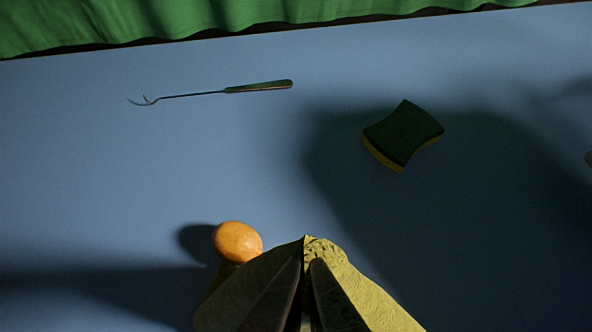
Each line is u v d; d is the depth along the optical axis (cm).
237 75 49.5
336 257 9.1
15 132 44.8
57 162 42.1
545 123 43.8
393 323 12.3
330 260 8.9
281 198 38.9
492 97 46.3
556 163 40.6
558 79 47.8
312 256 8.8
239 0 50.5
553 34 52.9
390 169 40.6
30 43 52.0
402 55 51.0
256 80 48.9
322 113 45.4
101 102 47.3
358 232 36.6
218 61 51.1
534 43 51.9
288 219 37.5
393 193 39.0
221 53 52.0
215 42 53.4
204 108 46.3
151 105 46.8
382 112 45.3
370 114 45.1
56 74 50.4
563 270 34.0
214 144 43.1
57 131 44.7
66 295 33.7
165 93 47.9
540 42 52.0
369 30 54.2
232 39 53.7
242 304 15.9
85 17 49.6
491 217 37.2
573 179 39.4
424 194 38.8
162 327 32.1
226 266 34.2
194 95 47.6
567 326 31.4
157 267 35.0
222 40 53.6
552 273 33.9
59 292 33.9
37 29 50.6
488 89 47.1
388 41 52.7
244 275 15.1
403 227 36.8
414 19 55.4
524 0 55.9
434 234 36.3
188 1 50.1
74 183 40.5
